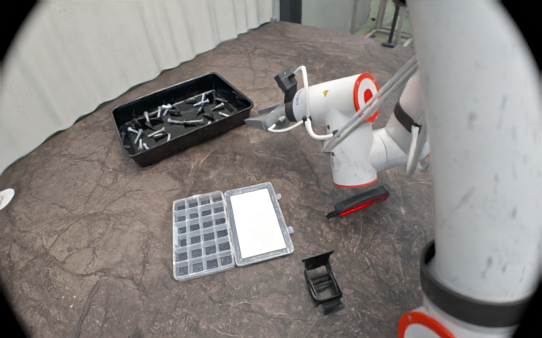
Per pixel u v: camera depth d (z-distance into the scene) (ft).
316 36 4.133
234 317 1.352
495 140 0.444
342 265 1.521
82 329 1.304
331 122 1.400
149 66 3.245
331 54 3.598
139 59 3.118
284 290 1.440
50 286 1.476
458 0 0.412
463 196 0.522
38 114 2.449
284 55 3.636
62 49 2.353
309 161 2.137
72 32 2.387
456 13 0.425
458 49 0.446
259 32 4.392
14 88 2.125
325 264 1.461
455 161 0.521
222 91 2.863
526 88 0.392
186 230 1.664
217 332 1.302
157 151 2.114
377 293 1.395
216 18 3.881
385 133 1.455
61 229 1.780
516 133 0.419
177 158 2.245
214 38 3.942
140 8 2.872
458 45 0.443
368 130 1.372
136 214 1.851
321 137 1.424
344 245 1.609
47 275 1.528
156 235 1.724
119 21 2.723
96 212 1.878
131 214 1.853
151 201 1.929
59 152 2.417
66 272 1.545
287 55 3.631
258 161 2.168
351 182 1.439
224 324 1.329
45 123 2.551
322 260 1.399
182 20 3.315
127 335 1.292
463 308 0.532
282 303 1.392
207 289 1.463
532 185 0.428
